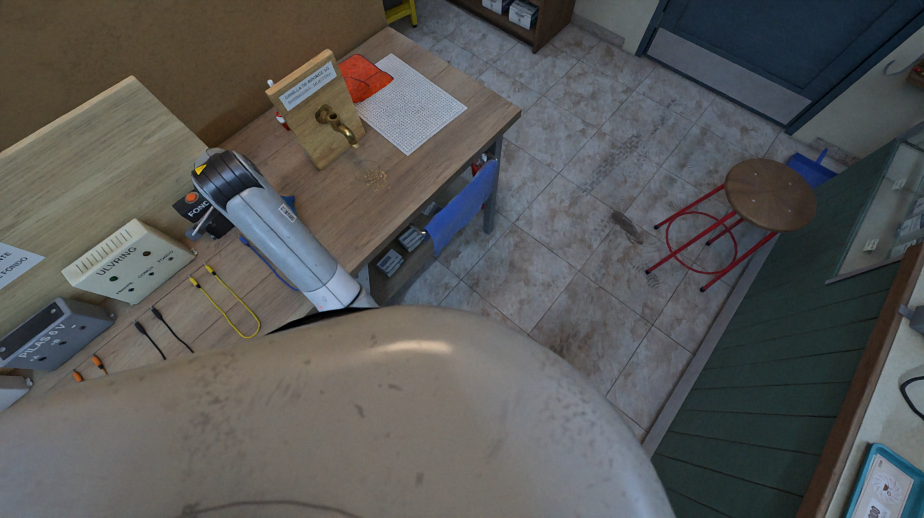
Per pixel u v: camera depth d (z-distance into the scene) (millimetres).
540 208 1931
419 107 1091
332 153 996
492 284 1763
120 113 664
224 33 886
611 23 2339
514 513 69
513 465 72
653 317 1697
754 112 2183
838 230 1252
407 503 70
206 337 823
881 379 718
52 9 654
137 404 78
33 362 746
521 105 2220
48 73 699
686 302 1725
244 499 70
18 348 714
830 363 880
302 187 982
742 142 2104
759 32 1898
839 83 1814
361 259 898
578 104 2223
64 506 70
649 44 2304
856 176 1401
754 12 1853
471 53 2402
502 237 1864
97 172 692
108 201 737
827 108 1906
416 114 1080
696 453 1090
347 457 73
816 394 853
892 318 771
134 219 774
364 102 1100
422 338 83
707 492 941
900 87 1667
